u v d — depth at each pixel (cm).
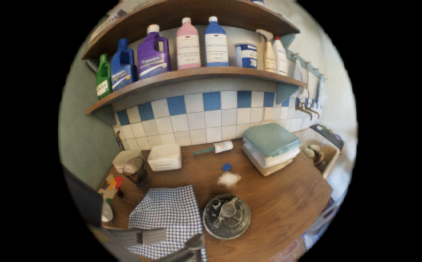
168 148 51.4
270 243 11.5
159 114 50.8
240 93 51.6
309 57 39.5
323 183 17.8
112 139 46.9
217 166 44.4
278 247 9.0
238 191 31.4
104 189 25.2
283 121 64.1
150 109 48.6
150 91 45.4
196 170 43.1
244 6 15.7
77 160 13.7
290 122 65.8
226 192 31.8
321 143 53.9
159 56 26.8
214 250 13.9
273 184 30.2
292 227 12.4
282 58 31.7
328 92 49.4
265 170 34.3
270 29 27.2
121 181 33.4
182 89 47.9
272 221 17.8
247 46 27.4
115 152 48.4
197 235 8.8
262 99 54.5
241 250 12.6
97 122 32.7
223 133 61.2
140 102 46.7
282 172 33.9
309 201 16.3
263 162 34.7
